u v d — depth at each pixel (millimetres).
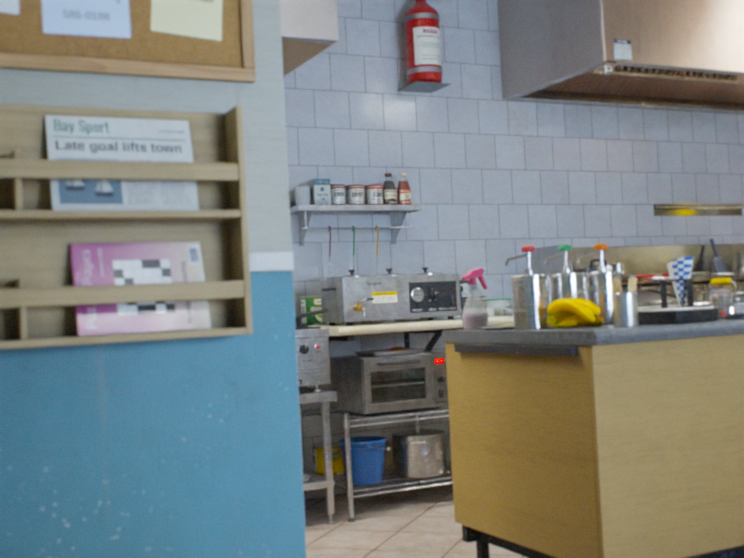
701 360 2810
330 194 4934
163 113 1991
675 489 2744
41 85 1899
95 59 1928
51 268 1880
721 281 3603
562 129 5808
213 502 2010
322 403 4364
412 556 3733
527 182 5678
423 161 5376
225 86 2065
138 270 1925
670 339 2735
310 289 5042
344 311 4404
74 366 1901
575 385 2709
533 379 2889
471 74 5543
